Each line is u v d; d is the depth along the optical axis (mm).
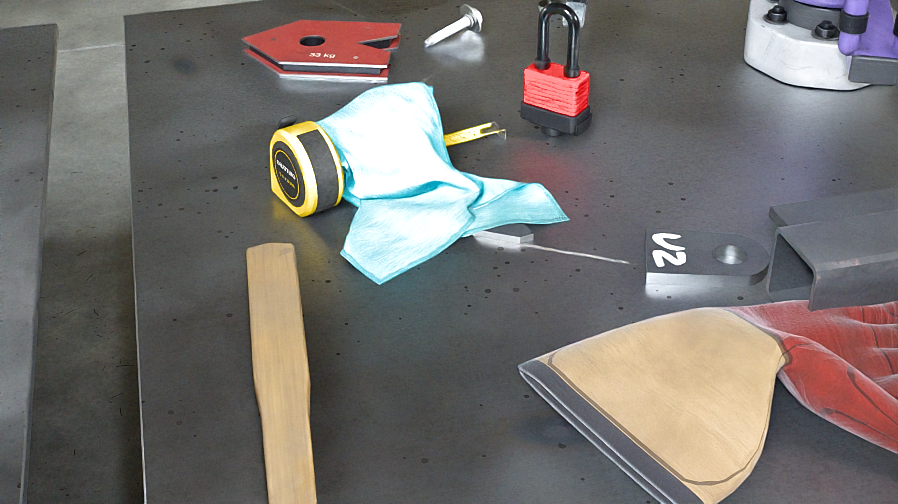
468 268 880
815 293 778
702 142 1034
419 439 730
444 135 1026
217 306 844
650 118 1071
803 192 964
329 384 773
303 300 849
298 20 1261
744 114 1076
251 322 761
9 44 1221
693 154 1017
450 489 694
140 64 1176
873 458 711
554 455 717
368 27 1204
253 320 762
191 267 884
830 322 774
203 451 722
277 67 1159
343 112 952
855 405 694
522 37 1219
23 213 949
